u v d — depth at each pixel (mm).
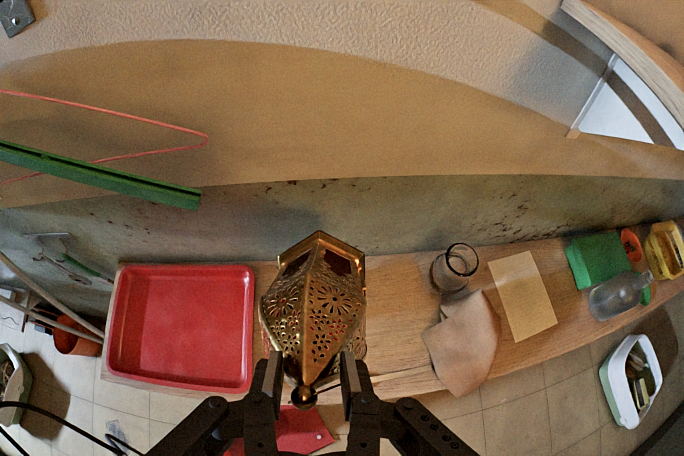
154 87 229
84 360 1116
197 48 205
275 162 334
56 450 766
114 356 430
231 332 483
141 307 498
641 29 151
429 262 559
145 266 526
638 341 986
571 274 529
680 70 122
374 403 113
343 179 368
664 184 410
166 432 984
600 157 338
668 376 881
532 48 208
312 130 297
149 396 1072
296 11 189
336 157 333
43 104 205
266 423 98
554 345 449
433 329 473
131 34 179
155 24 178
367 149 325
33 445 722
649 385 839
